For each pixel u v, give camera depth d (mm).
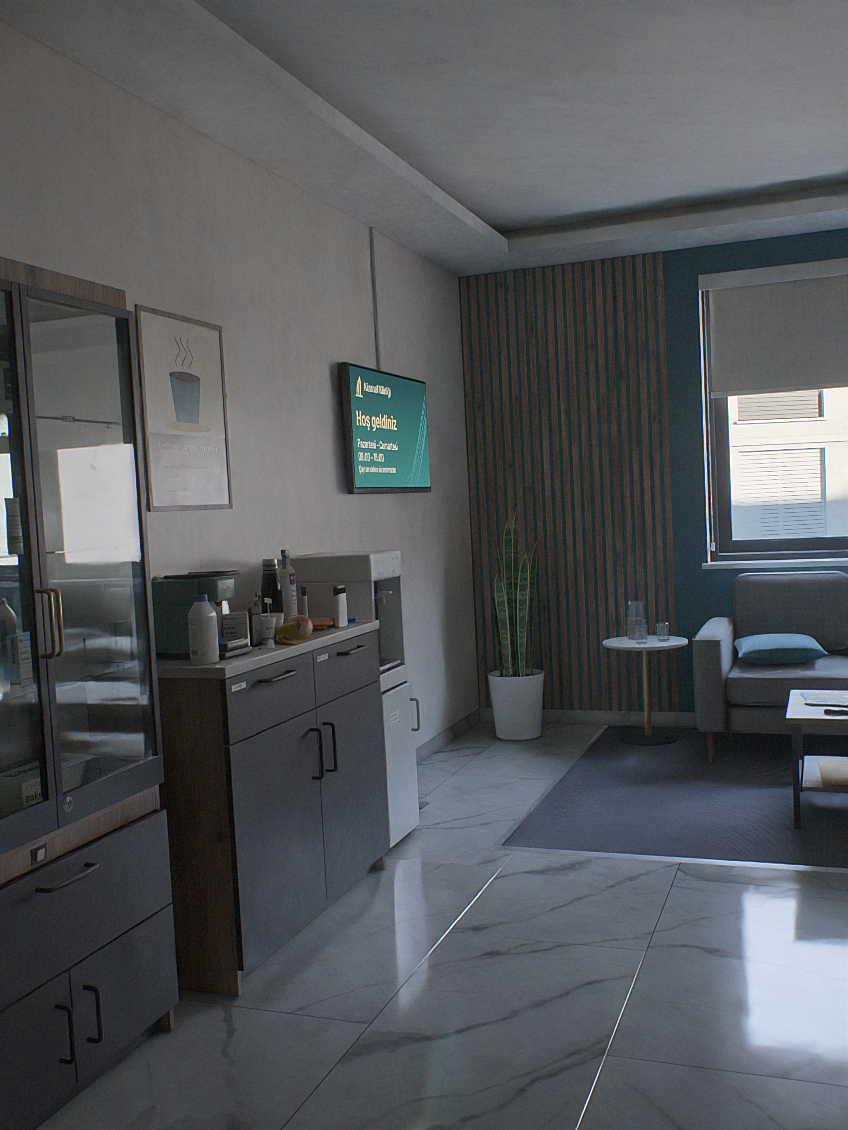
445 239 5338
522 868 3821
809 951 3024
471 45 3438
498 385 6209
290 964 3111
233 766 2886
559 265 6034
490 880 3716
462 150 4461
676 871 3714
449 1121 2282
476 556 6333
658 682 6028
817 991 2783
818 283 5634
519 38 3404
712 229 5410
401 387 5191
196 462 3592
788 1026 2610
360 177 4264
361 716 3678
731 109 4138
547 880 3688
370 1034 2675
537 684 5830
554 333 6081
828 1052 2482
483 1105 2336
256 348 4001
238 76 3217
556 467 6128
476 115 4064
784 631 5445
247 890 2938
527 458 6182
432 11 3186
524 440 6180
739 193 5325
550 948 3131
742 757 5216
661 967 2969
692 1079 2397
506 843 4092
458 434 6180
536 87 3817
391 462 5047
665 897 3480
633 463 5976
